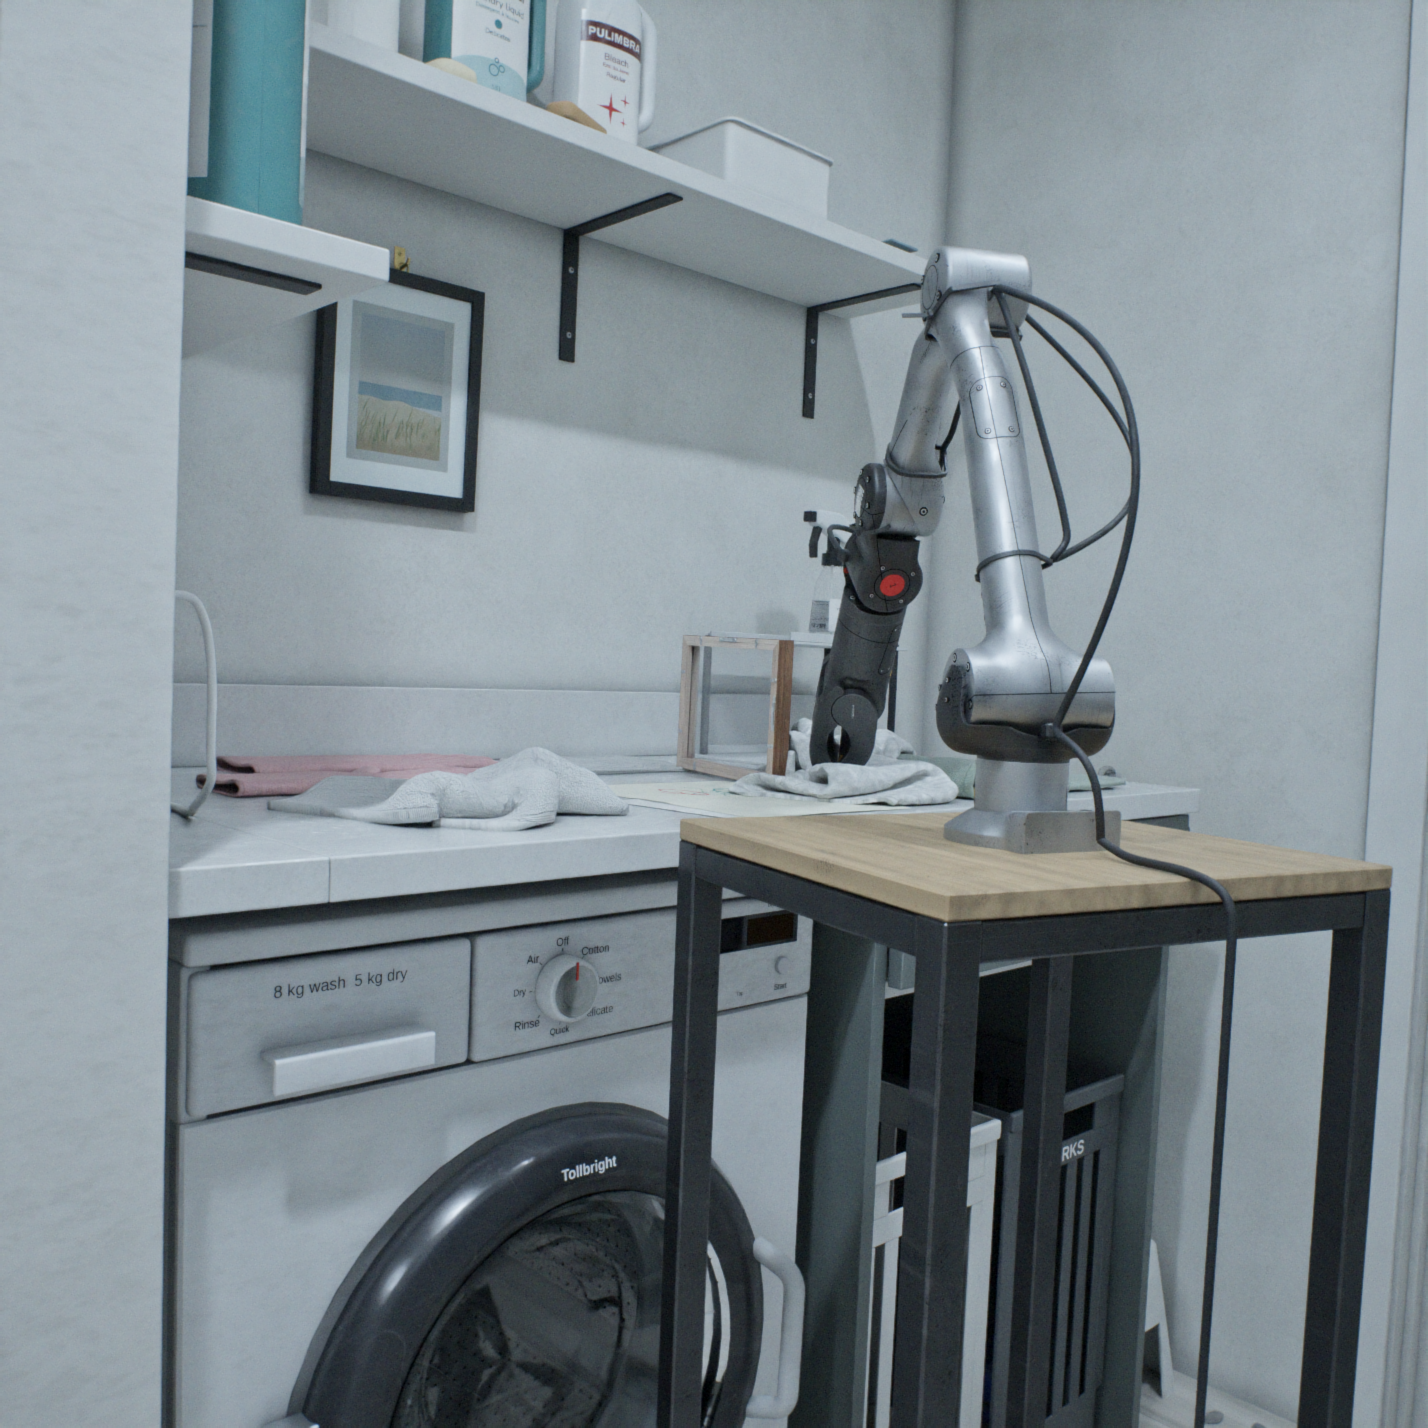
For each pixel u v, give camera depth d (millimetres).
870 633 1268
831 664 1317
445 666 1617
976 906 706
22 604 681
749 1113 1201
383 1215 943
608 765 1567
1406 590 1688
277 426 1450
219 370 1401
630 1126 1060
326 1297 915
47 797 696
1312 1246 896
